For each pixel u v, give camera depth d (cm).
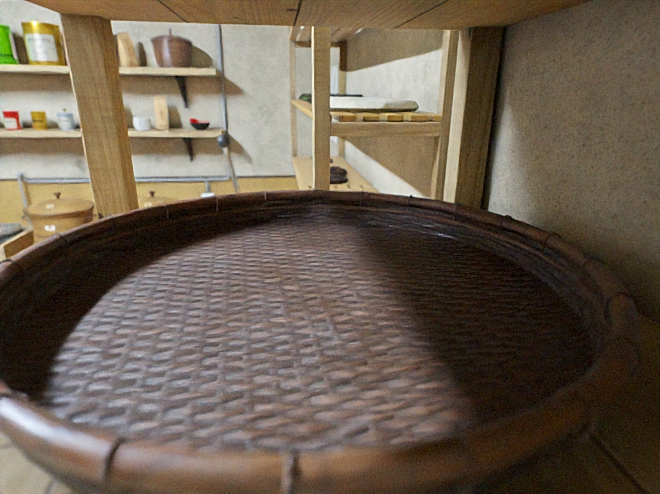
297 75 258.1
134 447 16.4
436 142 78.0
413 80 100.1
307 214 59.8
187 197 274.1
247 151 269.2
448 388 26.8
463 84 61.5
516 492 20.6
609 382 20.6
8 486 20.8
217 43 246.1
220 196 55.9
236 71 253.4
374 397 25.9
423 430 23.5
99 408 24.9
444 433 23.3
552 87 50.0
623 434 24.2
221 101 257.8
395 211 57.3
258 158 271.4
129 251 47.9
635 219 39.0
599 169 43.1
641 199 38.3
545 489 20.8
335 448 22.2
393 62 116.5
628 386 28.1
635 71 38.5
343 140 203.8
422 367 28.8
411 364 29.1
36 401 25.3
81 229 42.5
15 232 258.9
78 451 16.5
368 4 44.0
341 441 22.7
